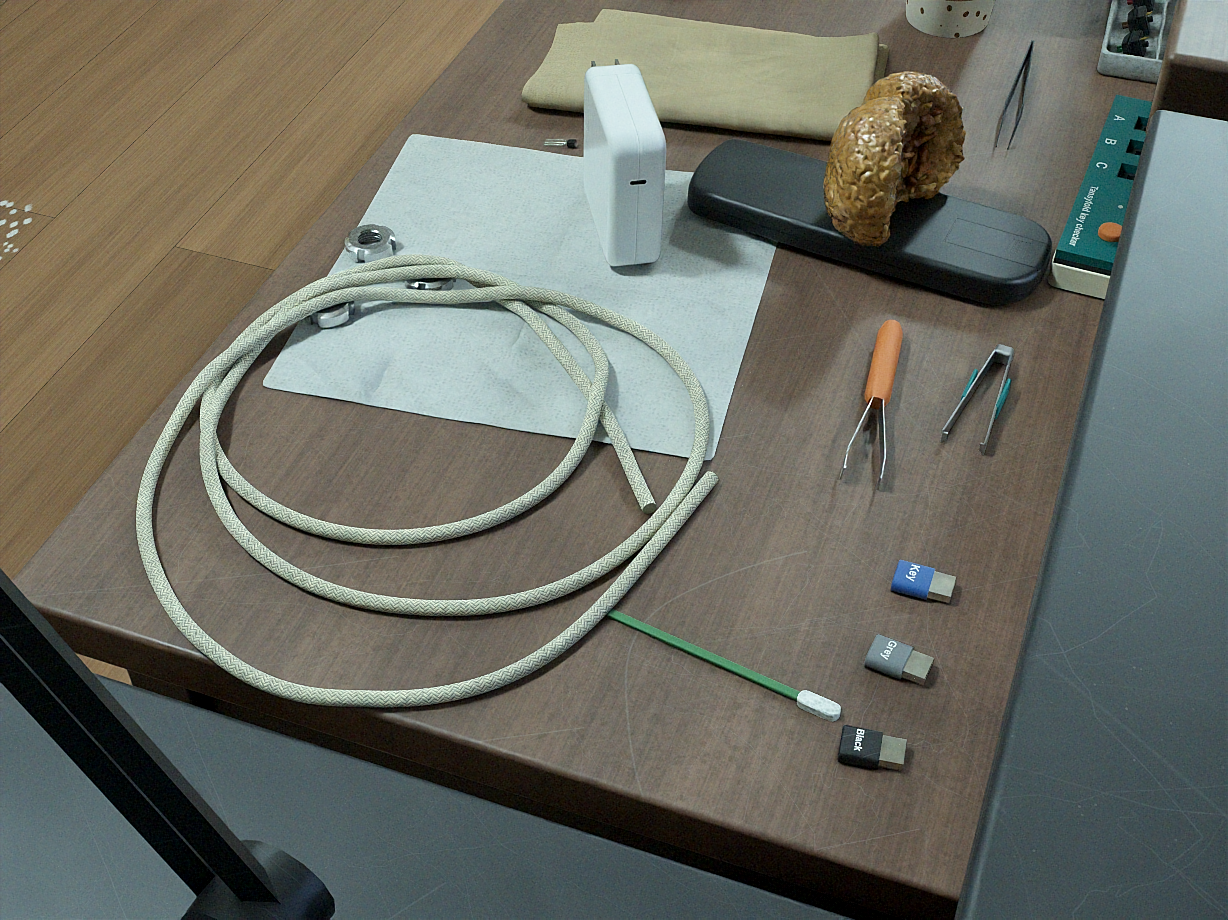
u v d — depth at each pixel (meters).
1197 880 0.193
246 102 2.357
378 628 0.659
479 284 0.808
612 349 0.782
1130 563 0.229
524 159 0.901
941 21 0.986
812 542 0.691
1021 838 0.197
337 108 2.342
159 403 1.885
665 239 0.845
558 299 0.793
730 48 0.969
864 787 0.601
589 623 0.652
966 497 0.709
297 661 0.647
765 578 0.676
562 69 0.954
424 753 0.635
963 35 0.993
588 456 0.730
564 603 0.667
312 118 2.324
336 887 0.573
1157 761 0.205
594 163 0.824
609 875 0.575
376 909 0.567
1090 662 0.217
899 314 0.801
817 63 0.956
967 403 0.753
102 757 0.365
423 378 0.769
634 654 0.648
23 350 1.957
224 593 0.674
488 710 0.628
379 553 0.689
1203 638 0.219
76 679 0.342
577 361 0.777
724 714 0.626
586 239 0.847
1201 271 0.278
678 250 0.839
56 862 0.582
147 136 2.295
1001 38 0.993
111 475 0.725
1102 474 0.242
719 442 0.736
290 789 0.603
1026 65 0.970
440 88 0.959
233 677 0.649
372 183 0.888
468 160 0.901
